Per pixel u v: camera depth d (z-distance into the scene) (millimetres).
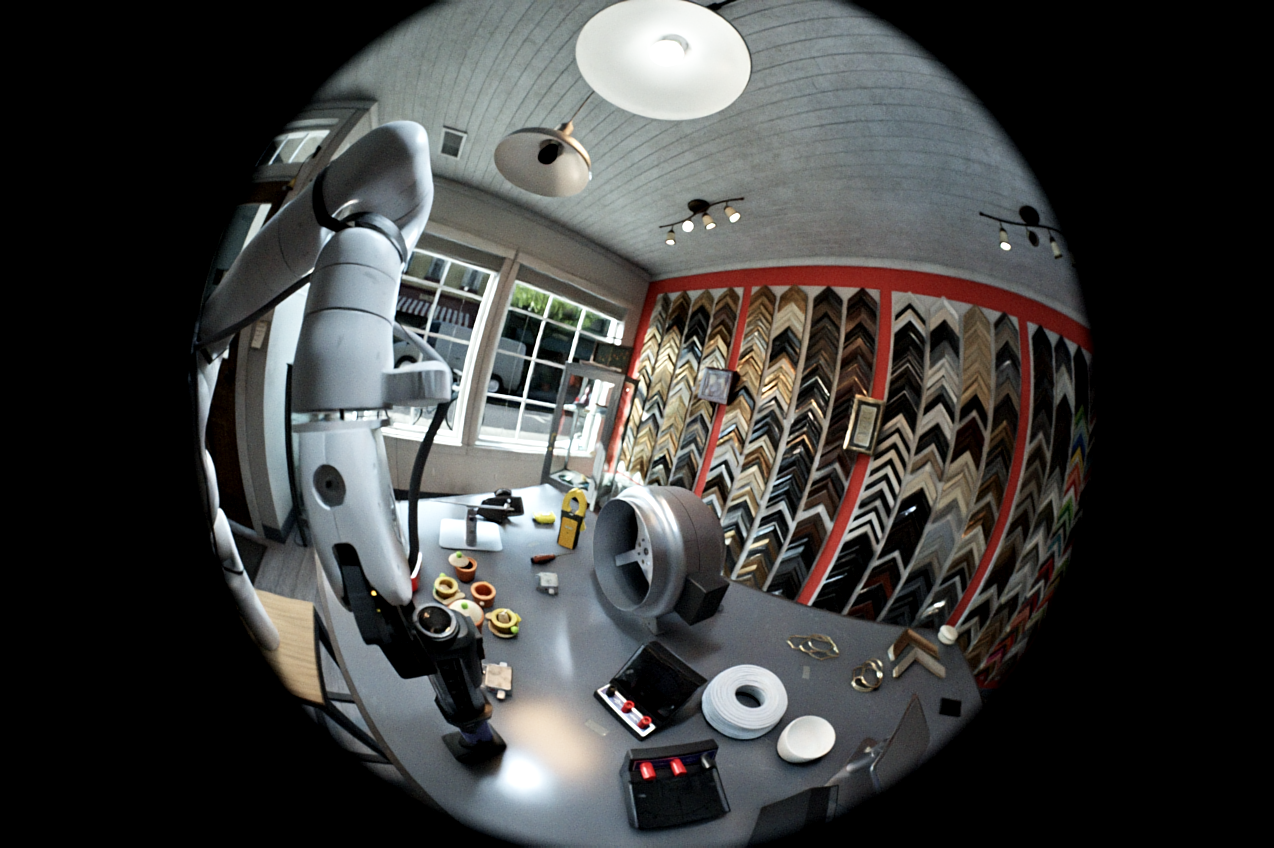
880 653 374
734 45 158
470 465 2155
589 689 325
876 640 435
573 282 2397
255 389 376
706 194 1431
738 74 223
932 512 922
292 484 609
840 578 1231
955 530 768
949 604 613
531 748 162
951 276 887
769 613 635
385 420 112
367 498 82
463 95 591
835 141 654
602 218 2004
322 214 57
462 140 966
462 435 2055
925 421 1055
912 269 1108
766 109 650
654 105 350
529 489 1148
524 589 556
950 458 896
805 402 1647
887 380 1266
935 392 1011
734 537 1841
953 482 844
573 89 702
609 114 886
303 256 65
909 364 1147
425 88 415
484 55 353
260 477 396
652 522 497
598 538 645
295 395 62
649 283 3052
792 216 1350
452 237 1589
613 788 115
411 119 615
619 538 707
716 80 262
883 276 1289
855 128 517
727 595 720
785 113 631
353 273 81
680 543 463
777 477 1708
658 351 2752
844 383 1462
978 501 680
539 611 500
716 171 1194
